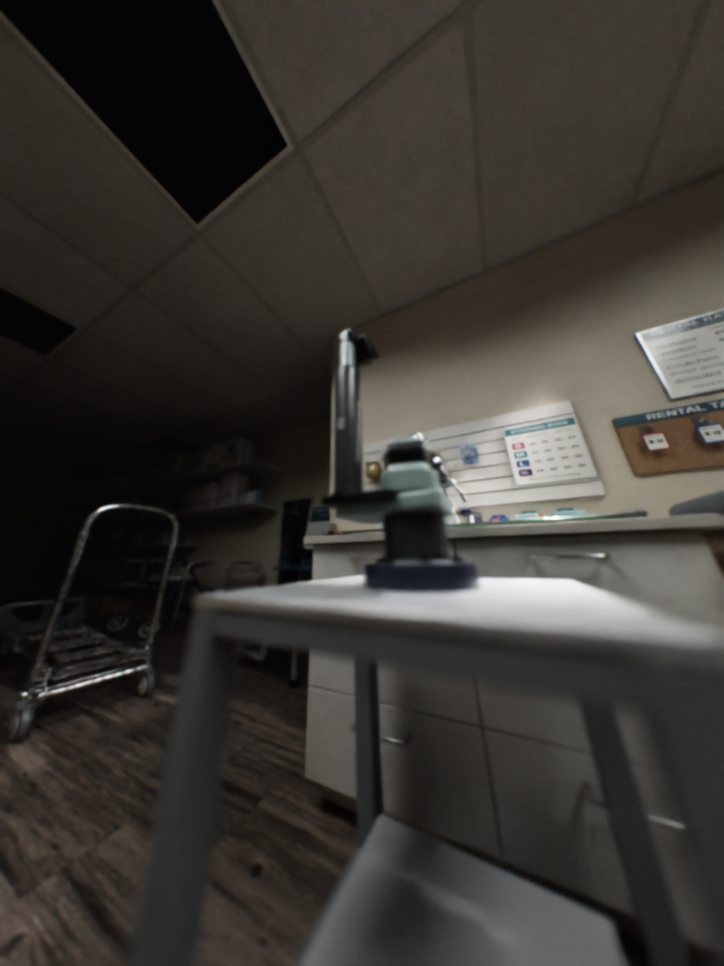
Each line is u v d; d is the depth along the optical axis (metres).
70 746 0.925
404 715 0.627
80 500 4.655
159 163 1.091
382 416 1.529
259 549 2.897
